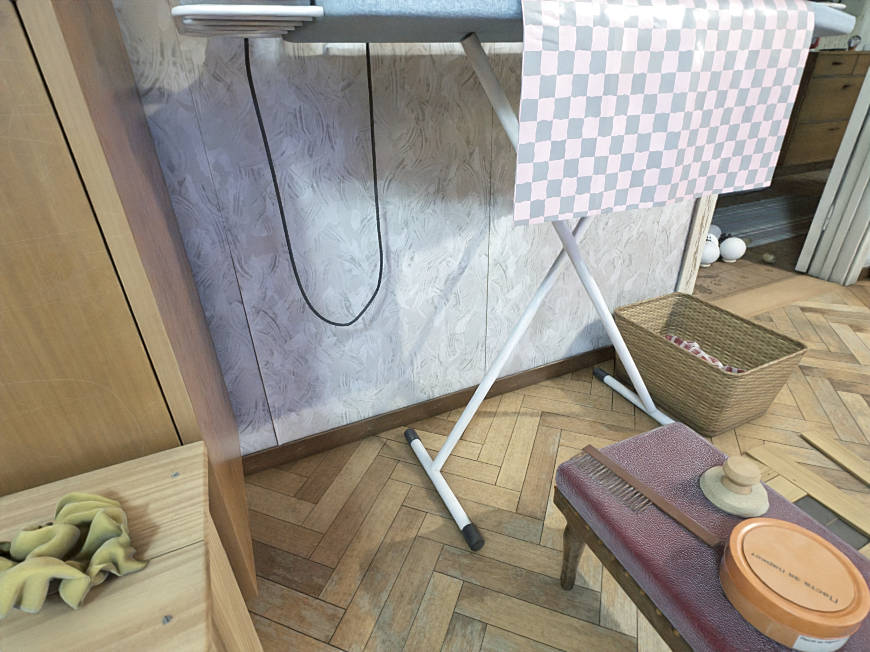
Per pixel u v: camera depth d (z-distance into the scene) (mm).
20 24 315
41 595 310
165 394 463
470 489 977
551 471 1016
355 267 931
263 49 714
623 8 507
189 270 761
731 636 463
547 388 1283
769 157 701
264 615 758
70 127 347
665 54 546
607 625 731
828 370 1323
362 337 1007
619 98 544
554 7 474
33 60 324
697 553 543
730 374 973
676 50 549
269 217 822
